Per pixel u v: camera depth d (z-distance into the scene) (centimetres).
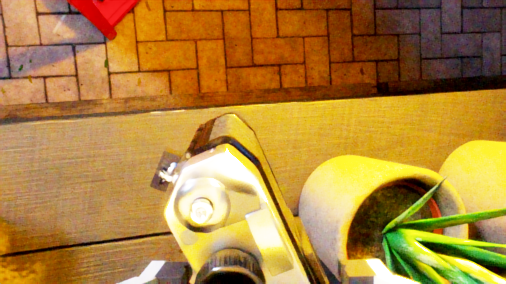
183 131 37.6
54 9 119.9
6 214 34.7
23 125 34.3
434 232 35.2
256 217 10.2
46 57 120.7
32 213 35.2
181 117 37.4
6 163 34.3
